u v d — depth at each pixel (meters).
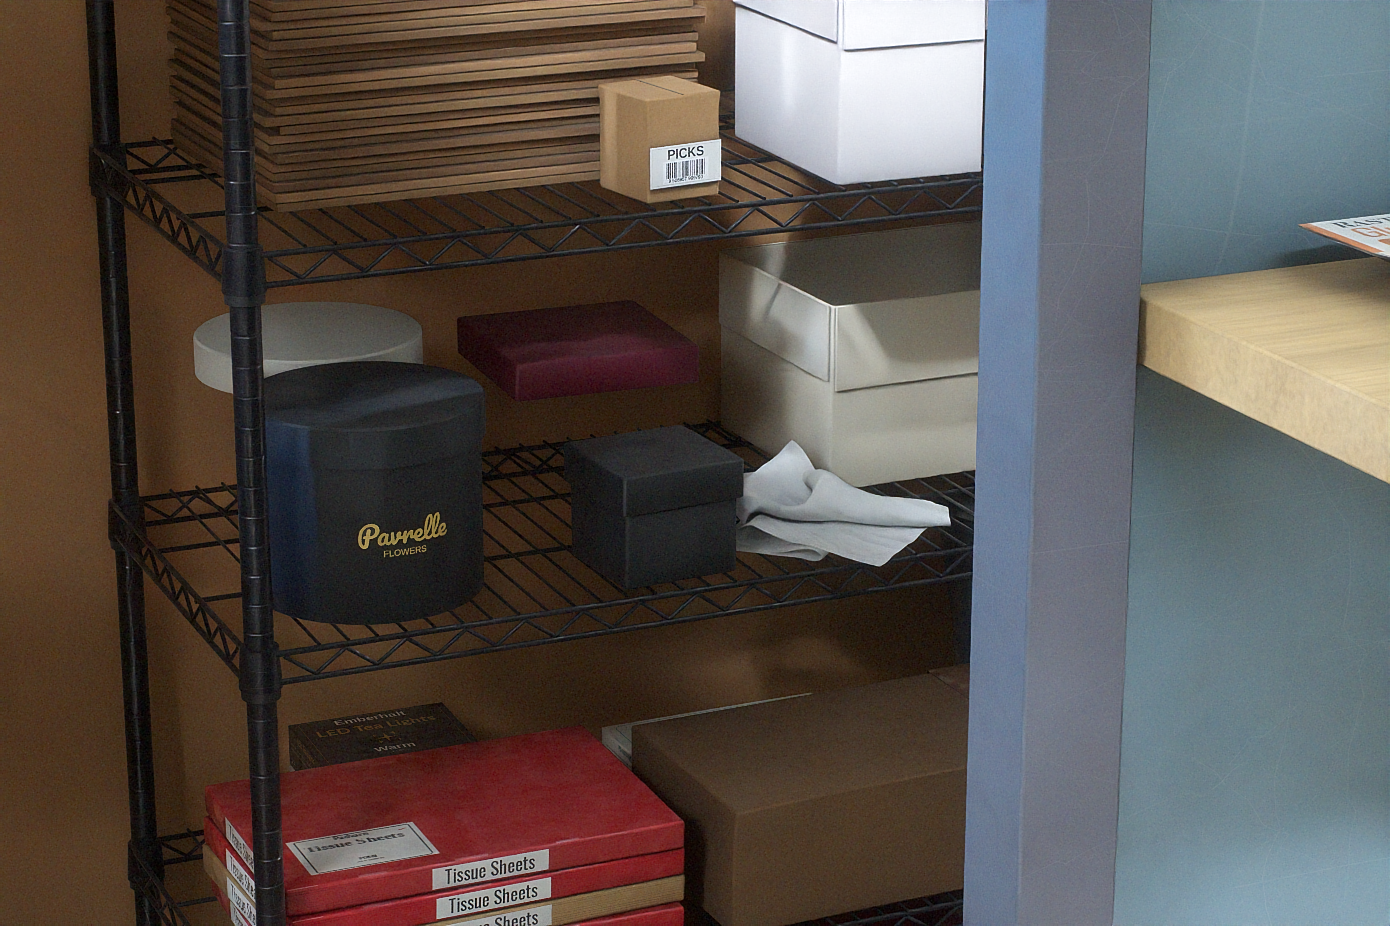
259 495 2.729
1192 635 1.063
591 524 2.949
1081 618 1.021
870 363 3.143
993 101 0.992
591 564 2.961
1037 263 0.980
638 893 3.034
